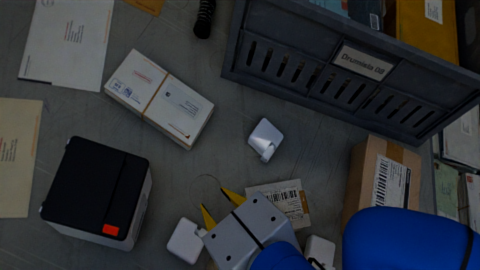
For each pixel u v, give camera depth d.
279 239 0.420
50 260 0.645
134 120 0.770
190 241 0.700
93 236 0.608
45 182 0.681
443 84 0.771
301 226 0.756
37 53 0.746
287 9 0.668
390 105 0.865
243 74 0.849
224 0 0.940
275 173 0.835
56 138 0.710
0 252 0.626
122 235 0.591
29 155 0.685
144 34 0.838
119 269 0.675
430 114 0.943
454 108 0.825
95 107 0.752
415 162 0.858
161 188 0.744
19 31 0.751
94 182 0.602
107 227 0.587
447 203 1.187
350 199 0.835
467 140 1.322
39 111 0.714
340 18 0.659
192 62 0.855
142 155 0.753
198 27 0.848
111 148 0.627
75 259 0.658
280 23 0.701
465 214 1.261
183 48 0.859
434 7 0.863
